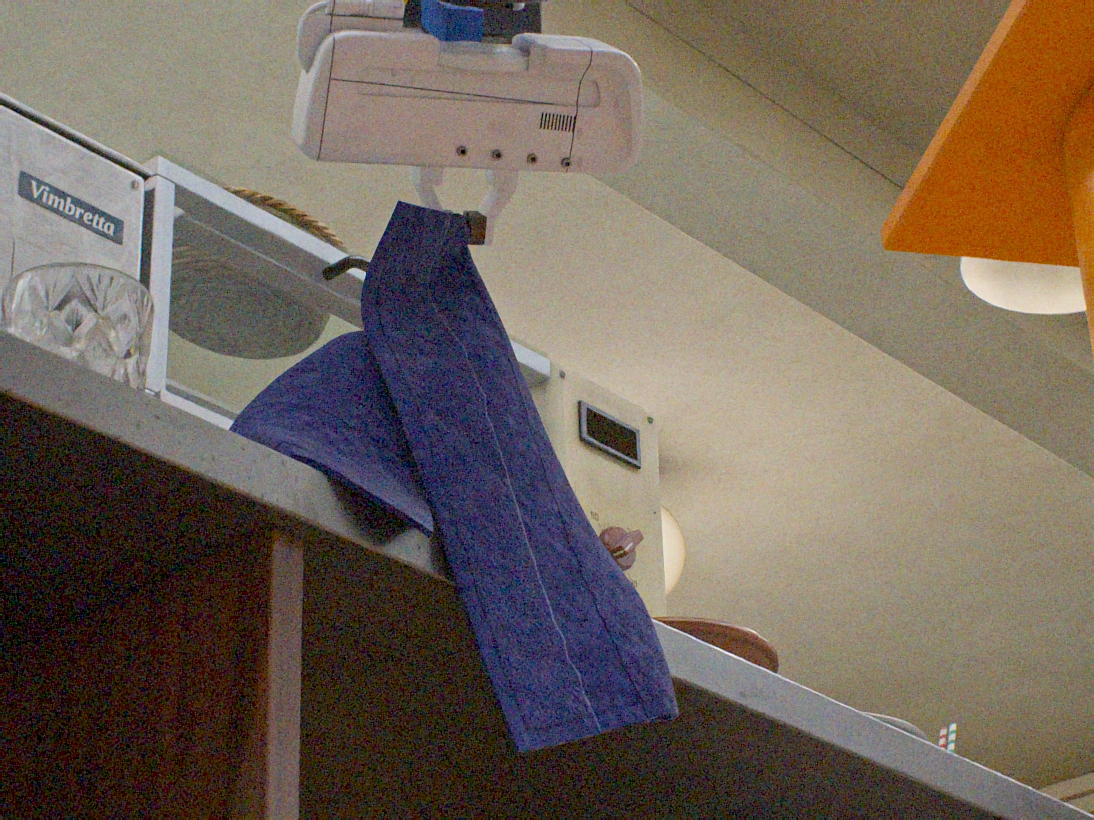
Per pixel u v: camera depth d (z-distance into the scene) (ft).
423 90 4.864
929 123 15.259
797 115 14.595
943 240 3.815
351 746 5.185
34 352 3.989
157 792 4.293
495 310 4.914
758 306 16.997
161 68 14.585
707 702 5.041
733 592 20.807
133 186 6.129
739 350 17.484
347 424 4.643
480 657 4.475
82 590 4.526
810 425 18.425
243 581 4.328
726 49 14.254
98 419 4.041
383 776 5.332
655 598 7.119
